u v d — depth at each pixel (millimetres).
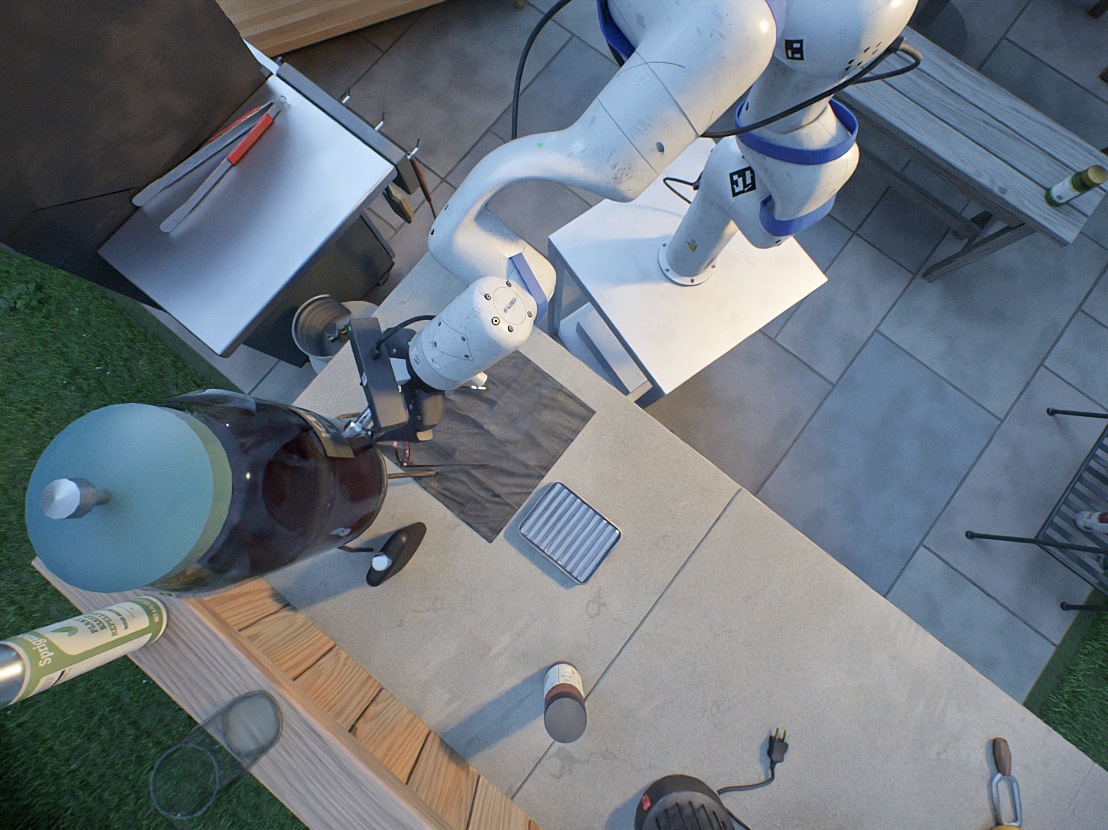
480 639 744
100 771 1543
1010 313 1778
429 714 729
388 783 514
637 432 791
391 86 1907
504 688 734
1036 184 1376
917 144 1406
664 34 329
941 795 714
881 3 332
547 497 758
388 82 1910
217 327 831
